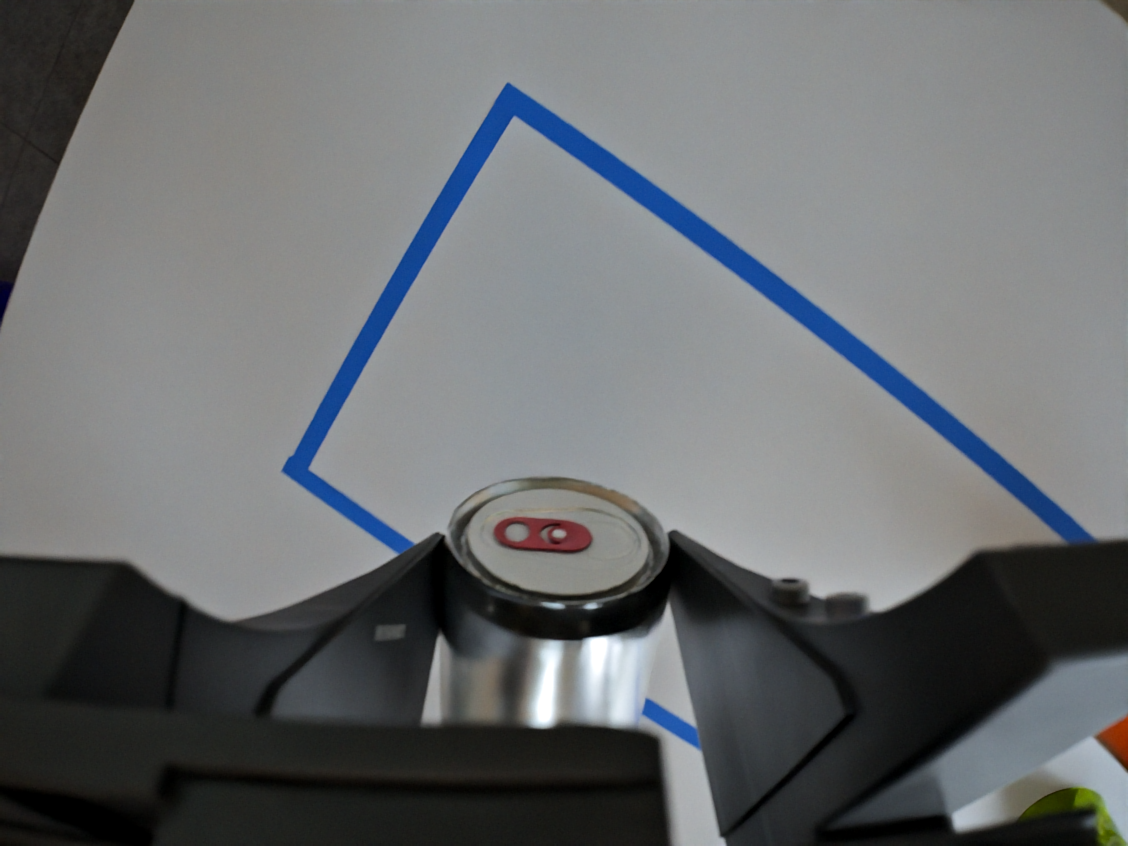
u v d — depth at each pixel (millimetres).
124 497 410
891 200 315
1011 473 334
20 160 1194
